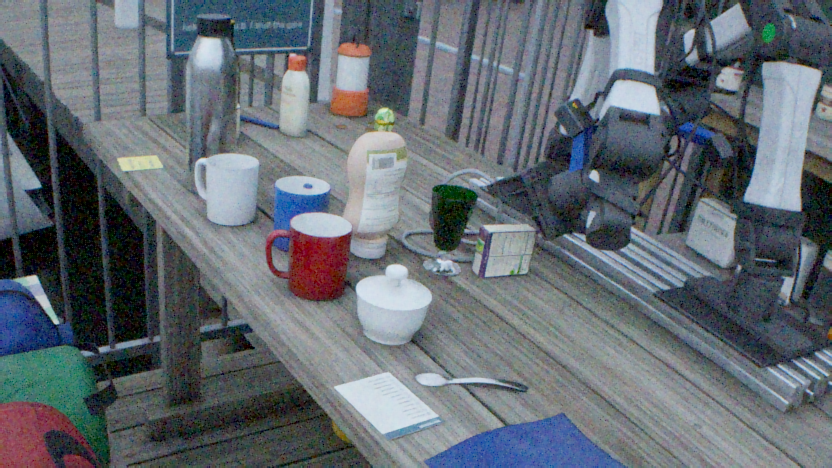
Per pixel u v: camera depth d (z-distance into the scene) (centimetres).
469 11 194.5
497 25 201.0
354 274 109.2
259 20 170.7
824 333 225.8
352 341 94.7
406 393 86.6
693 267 114.1
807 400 93.3
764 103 89.2
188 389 197.6
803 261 225.7
